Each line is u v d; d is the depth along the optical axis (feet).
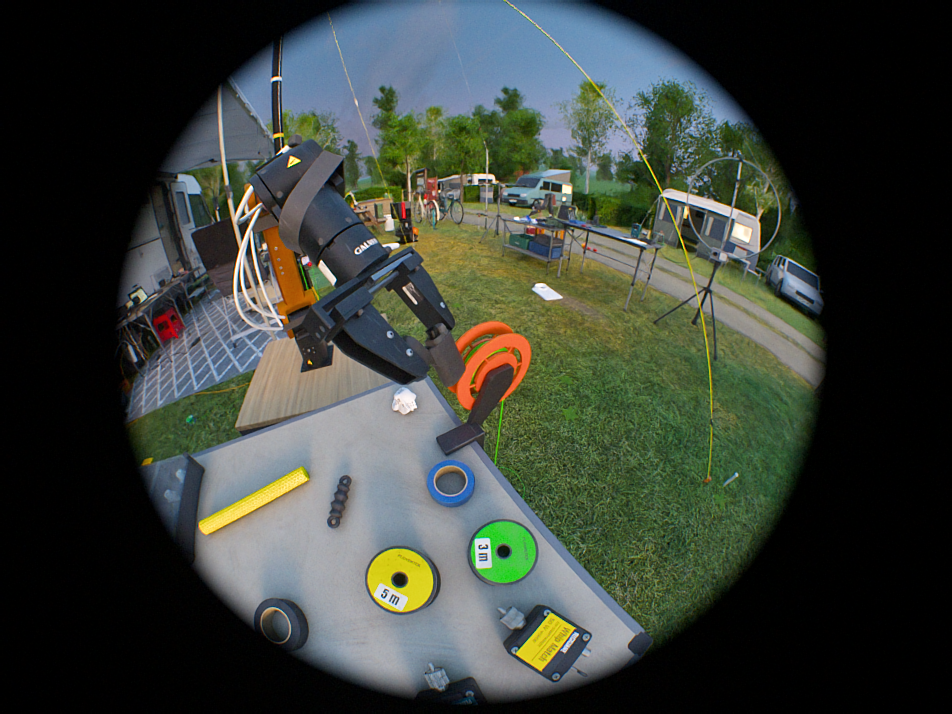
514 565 0.546
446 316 0.814
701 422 3.489
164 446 2.402
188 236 7.846
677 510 2.265
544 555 0.651
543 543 0.689
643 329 6.422
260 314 7.248
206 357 5.014
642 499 2.565
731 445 2.814
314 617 0.393
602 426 3.697
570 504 2.711
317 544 0.626
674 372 4.785
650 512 2.368
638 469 2.977
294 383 1.582
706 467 2.669
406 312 7.028
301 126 36.553
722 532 1.736
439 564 0.635
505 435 3.693
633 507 2.502
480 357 0.972
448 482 0.914
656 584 1.531
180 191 6.288
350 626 0.402
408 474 0.935
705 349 5.553
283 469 0.862
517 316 6.828
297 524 0.671
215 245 4.013
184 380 4.076
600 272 10.692
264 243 9.640
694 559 1.608
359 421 1.151
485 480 0.923
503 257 11.680
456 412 4.025
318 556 0.588
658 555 1.852
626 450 3.303
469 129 39.776
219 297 9.361
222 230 3.944
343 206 0.553
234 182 61.412
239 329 6.384
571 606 0.479
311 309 0.445
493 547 0.599
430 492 0.819
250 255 4.954
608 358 5.203
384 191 28.670
